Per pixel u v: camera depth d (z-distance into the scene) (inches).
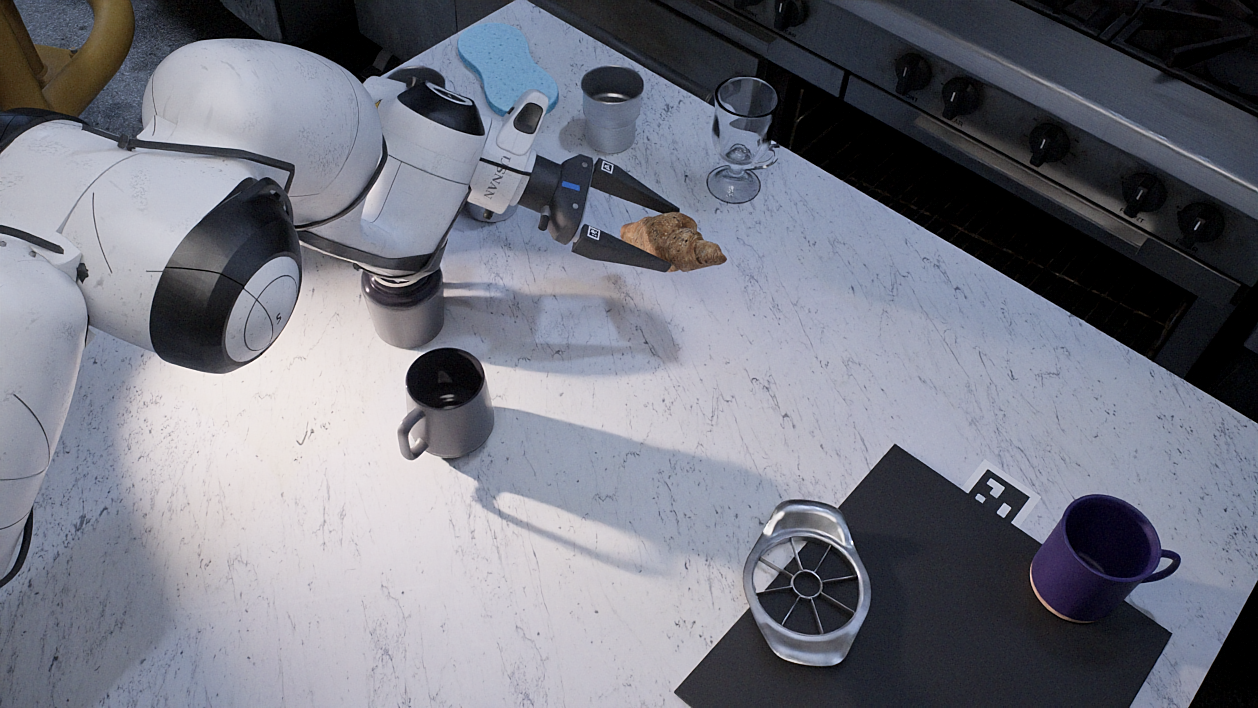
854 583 39.58
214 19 111.01
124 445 42.69
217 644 37.49
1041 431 44.48
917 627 38.52
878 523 41.25
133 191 22.63
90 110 101.03
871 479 42.52
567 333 47.13
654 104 57.60
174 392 44.44
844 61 59.55
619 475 42.51
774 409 44.81
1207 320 54.14
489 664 37.36
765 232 51.56
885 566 40.06
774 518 40.47
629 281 49.23
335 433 43.38
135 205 22.46
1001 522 41.42
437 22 88.44
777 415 44.62
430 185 37.07
